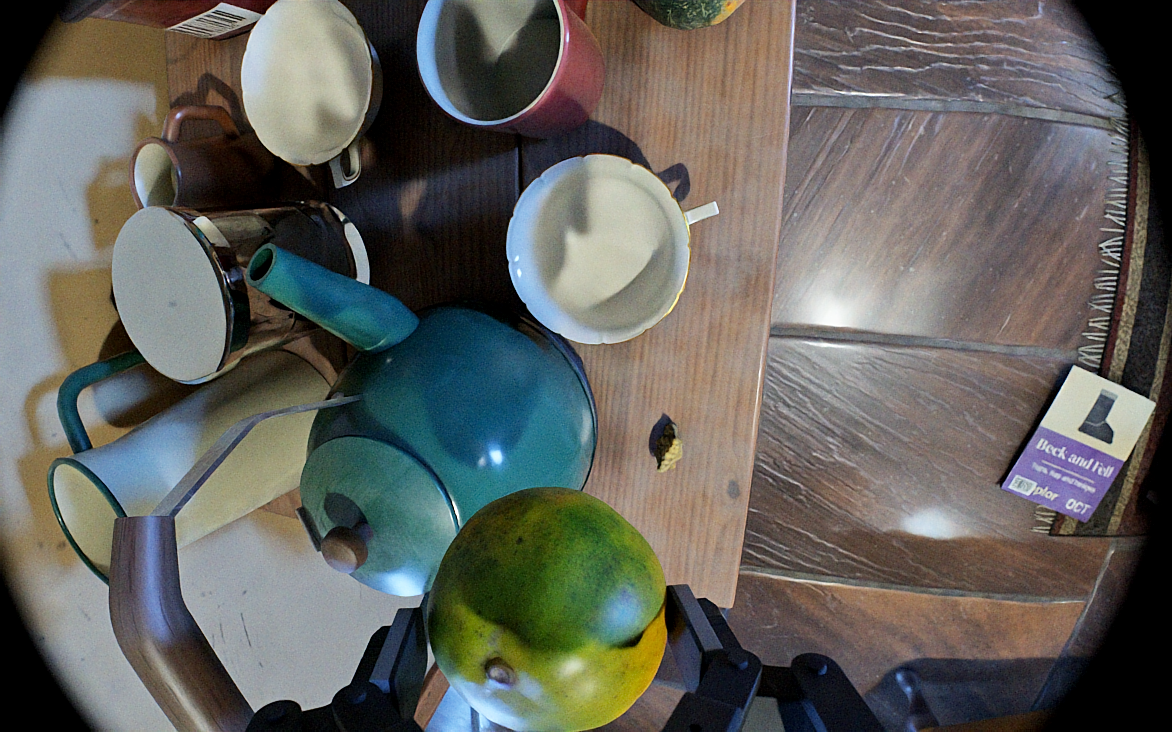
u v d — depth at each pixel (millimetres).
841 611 1189
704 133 316
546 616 141
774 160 309
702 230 332
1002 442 986
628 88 320
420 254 391
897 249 949
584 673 139
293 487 431
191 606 502
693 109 313
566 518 159
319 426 290
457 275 388
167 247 275
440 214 378
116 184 404
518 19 308
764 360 346
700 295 344
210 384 399
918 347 986
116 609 151
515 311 365
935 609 1123
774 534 1179
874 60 870
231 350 287
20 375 340
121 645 150
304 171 398
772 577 1212
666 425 376
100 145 385
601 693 142
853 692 112
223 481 351
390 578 275
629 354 369
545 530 156
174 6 302
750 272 331
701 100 311
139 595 154
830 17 870
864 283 982
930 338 976
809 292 1015
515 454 284
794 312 1033
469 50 295
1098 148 793
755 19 290
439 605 158
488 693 147
